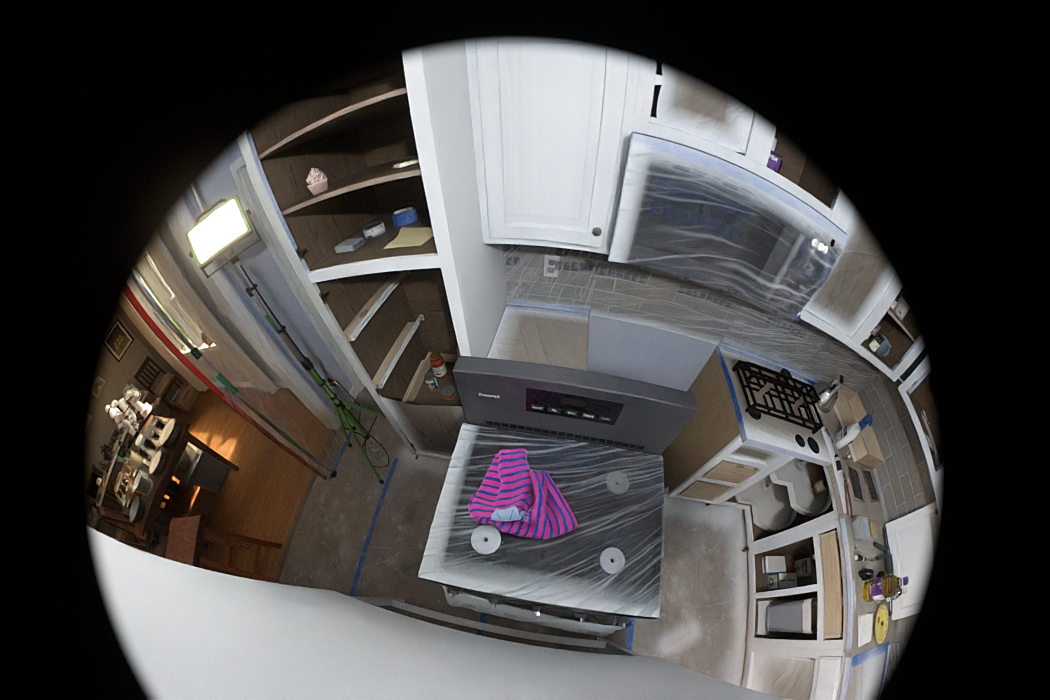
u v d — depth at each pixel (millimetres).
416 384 1633
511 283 1252
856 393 1015
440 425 1489
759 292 654
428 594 1620
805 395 966
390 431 2143
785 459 1069
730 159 366
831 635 709
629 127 396
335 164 581
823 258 427
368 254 700
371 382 1249
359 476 1979
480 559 854
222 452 2151
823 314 634
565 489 947
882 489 835
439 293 1363
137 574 181
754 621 1309
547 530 854
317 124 272
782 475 1319
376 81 354
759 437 994
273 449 2126
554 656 743
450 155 440
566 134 449
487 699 349
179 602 218
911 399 517
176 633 153
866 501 821
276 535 1778
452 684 383
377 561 1708
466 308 836
